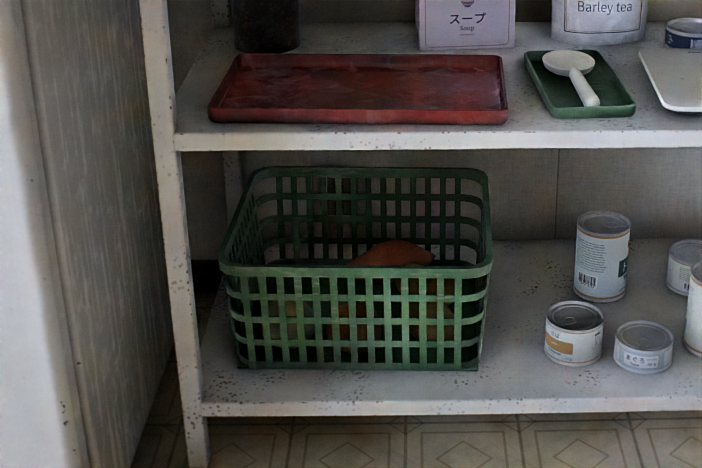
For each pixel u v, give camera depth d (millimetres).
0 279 1047
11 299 1056
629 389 1398
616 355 1453
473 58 1427
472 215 1770
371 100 1316
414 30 1591
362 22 1627
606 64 1409
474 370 1433
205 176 1730
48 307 1065
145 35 1183
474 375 1426
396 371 1433
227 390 1390
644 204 1772
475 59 1427
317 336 1407
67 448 1126
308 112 1246
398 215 1658
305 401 1371
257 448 1440
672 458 1426
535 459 1424
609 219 1605
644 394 1388
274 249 1736
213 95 1285
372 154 1724
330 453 1432
